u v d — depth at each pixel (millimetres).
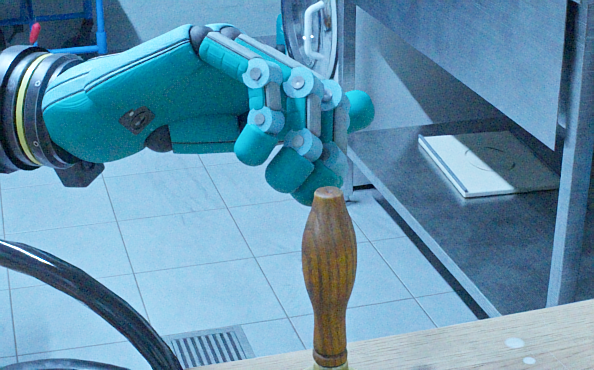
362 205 2918
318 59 2919
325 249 477
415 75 2917
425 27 2147
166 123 541
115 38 3966
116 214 2865
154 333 382
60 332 2312
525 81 1760
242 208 2902
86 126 514
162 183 3054
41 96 522
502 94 1849
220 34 492
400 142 2800
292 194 499
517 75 1786
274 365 634
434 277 2545
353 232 483
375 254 2655
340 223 476
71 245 2697
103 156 537
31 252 396
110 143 528
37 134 524
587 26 1580
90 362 488
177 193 2991
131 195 2978
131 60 498
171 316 2381
